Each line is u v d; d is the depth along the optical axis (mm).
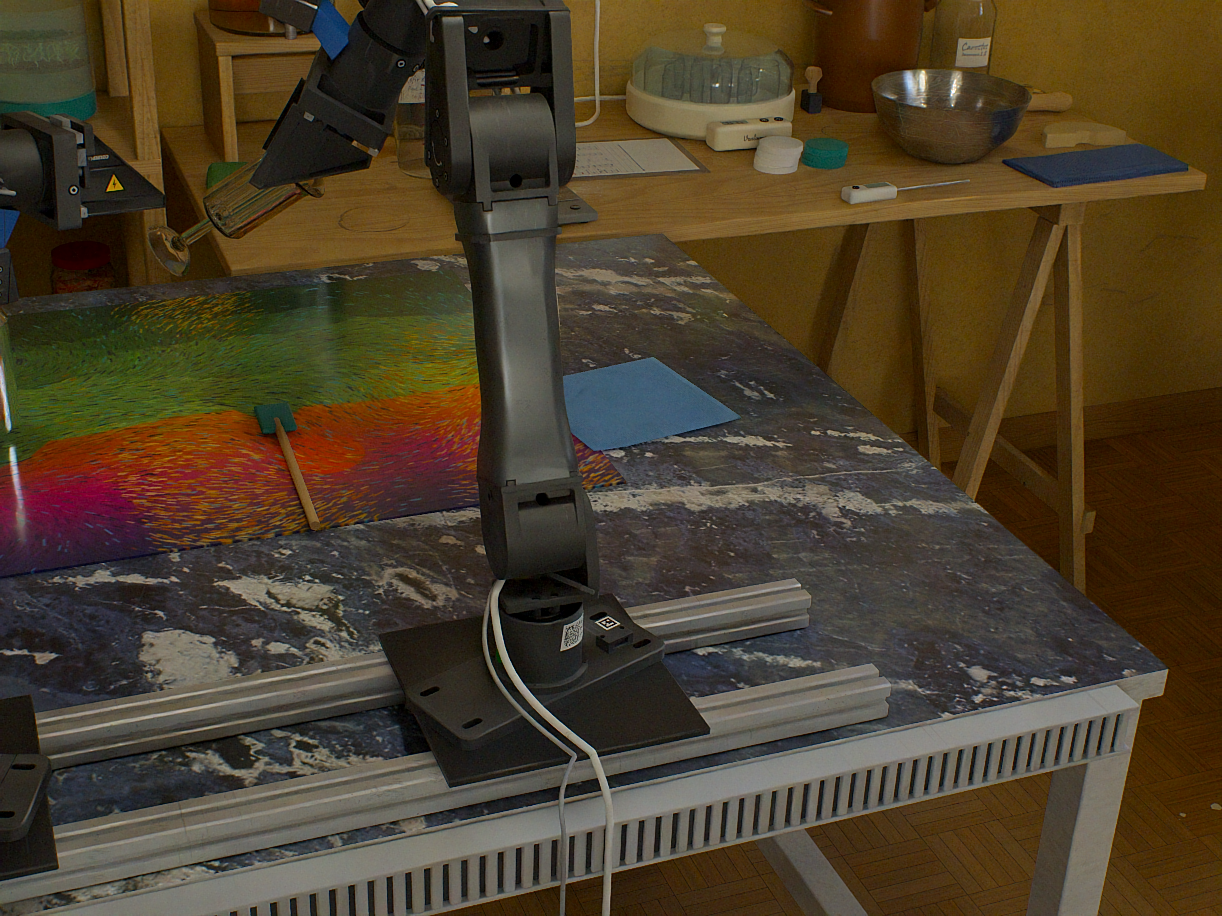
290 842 1129
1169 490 3274
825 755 1241
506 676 1217
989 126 2432
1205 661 2756
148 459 1596
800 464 1638
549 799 1181
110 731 1192
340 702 1252
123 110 2397
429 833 1150
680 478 1604
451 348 1844
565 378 1786
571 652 1211
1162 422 3506
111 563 1435
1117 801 1414
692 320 1943
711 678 1317
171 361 1790
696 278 2058
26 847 1064
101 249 2495
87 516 1498
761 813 1215
